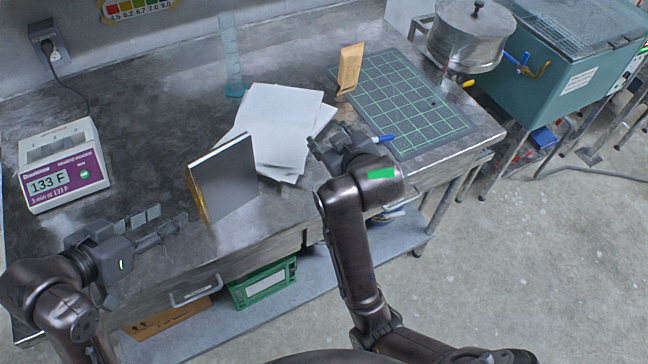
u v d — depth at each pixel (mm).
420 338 605
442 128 1118
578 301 1740
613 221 2023
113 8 979
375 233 1662
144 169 982
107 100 1128
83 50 1025
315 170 1007
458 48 1204
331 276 1538
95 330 469
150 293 817
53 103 1065
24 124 1059
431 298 1729
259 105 1059
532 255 1879
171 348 1341
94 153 923
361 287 686
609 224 2010
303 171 982
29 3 861
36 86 1011
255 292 1380
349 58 1056
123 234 871
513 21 1204
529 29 1401
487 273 1812
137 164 991
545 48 1366
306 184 979
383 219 1612
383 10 1432
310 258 1580
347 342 1600
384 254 1606
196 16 1125
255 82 1128
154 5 1032
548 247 1909
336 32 1384
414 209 1744
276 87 1117
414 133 1100
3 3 827
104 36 1027
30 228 863
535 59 1424
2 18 849
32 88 1006
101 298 584
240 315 1428
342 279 680
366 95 1185
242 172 844
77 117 1082
